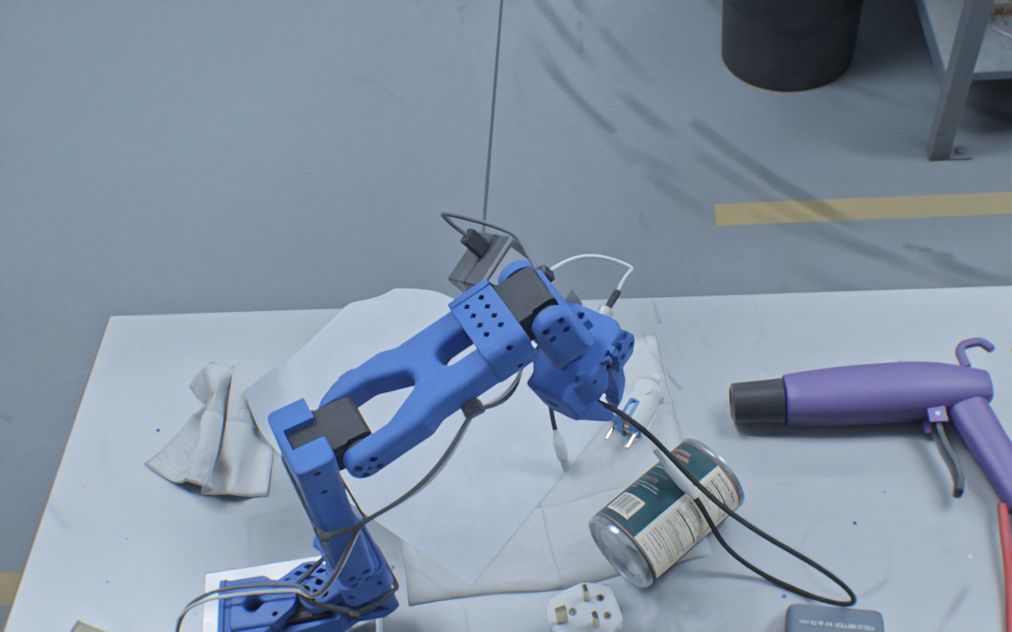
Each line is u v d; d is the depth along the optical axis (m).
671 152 2.403
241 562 0.891
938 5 2.305
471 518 0.892
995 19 2.259
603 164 2.402
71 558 0.909
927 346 0.950
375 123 2.562
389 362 0.659
